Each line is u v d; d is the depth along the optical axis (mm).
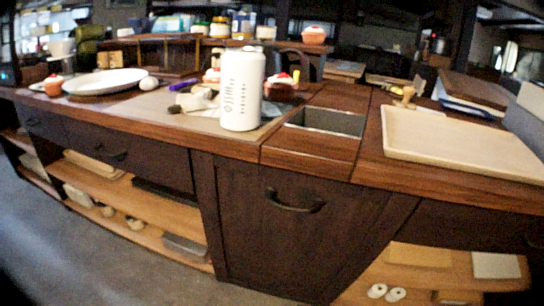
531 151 437
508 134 536
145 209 861
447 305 708
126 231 1037
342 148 430
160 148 542
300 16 6018
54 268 801
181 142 475
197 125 472
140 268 944
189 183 574
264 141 438
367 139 469
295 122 582
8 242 829
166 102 581
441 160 378
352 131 612
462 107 757
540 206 303
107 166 1005
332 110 600
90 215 1085
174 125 468
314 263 620
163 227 797
